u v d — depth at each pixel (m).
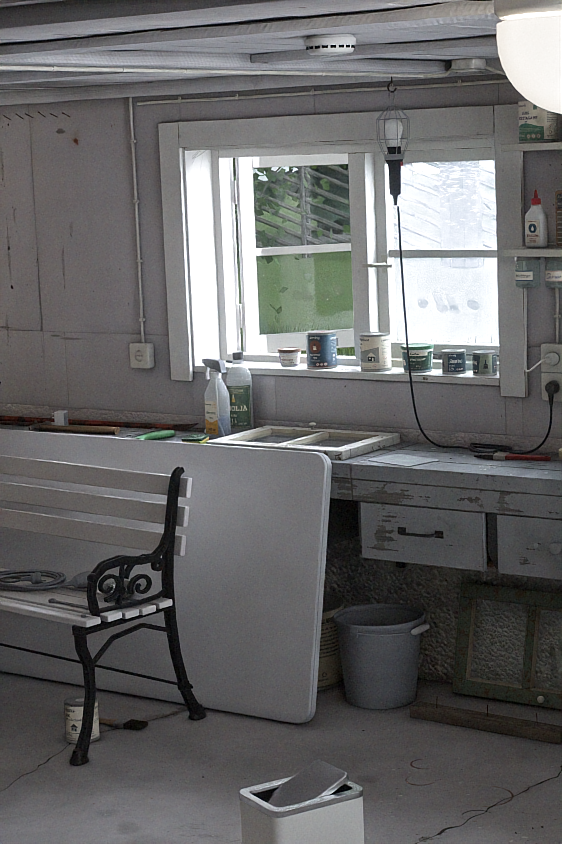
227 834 4.504
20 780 4.956
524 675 5.433
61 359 6.421
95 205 6.226
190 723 5.392
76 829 4.579
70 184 6.276
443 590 5.654
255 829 3.836
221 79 5.799
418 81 5.436
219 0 2.100
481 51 4.807
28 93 6.274
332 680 5.685
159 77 5.665
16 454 5.992
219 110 5.869
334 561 5.883
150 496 5.664
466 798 4.684
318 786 3.866
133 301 6.194
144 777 4.940
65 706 5.250
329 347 5.820
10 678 5.935
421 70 5.129
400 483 5.213
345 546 5.849
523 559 5.028
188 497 5.286
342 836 3.851
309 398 5.835
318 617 5.313
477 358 5.491
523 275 5.161
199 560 5.545
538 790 4.721
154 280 6.128
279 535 5.380
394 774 4.883
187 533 5.575
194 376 6.091
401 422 5.650
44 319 6.439
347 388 5.746
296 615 5.334
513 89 5.262
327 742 5.167
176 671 5.364
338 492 5.341
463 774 4.861
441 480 5.129
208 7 2.111
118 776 4.956
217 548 5.508
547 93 2.509
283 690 5.350
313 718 5.391
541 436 5.378
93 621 5.029
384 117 5.350
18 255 6.465
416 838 4.429
